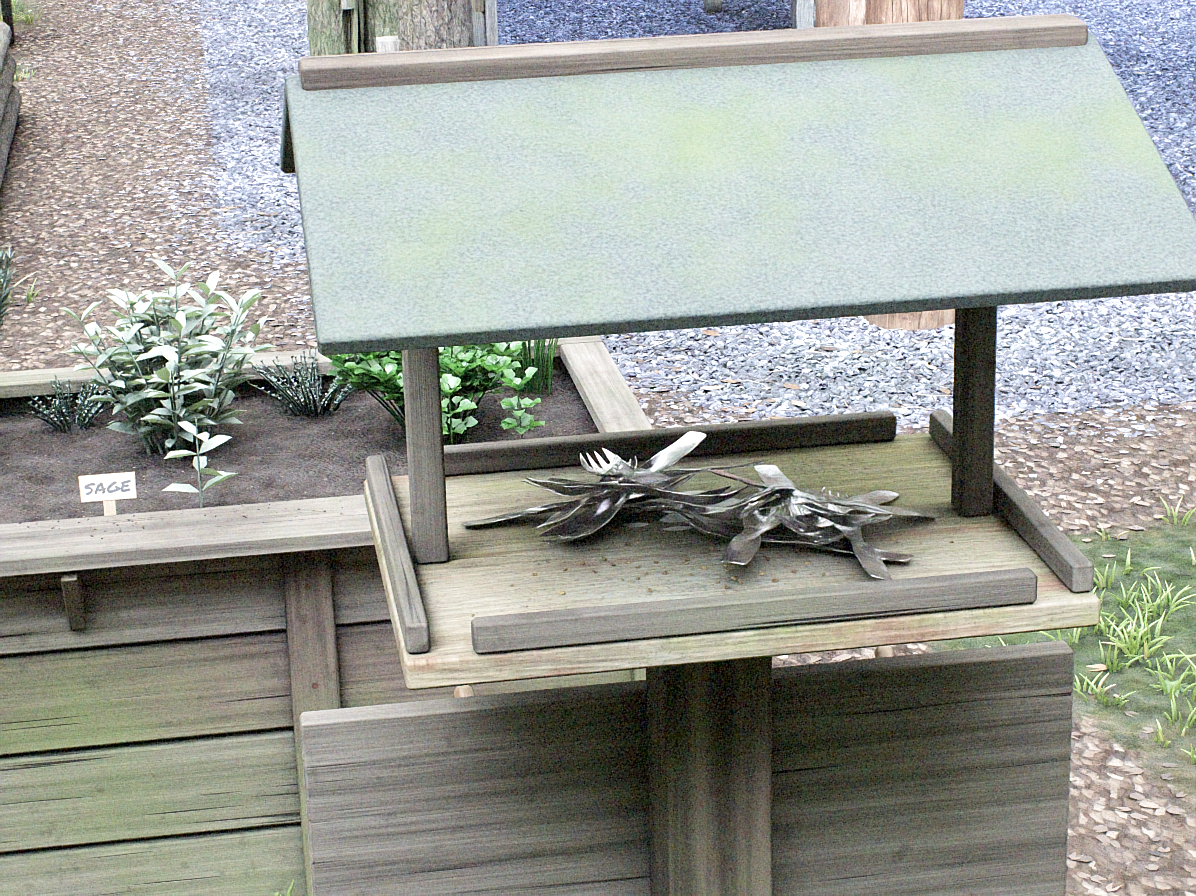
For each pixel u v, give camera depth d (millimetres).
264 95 9092
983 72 1700
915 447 1987
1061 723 1969
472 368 3611
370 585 3352
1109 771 3849
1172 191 1609
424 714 1878
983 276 1537
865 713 1938
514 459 1955
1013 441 5293
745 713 1830
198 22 10623
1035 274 1540
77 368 3572
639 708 1905
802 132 1640
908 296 1521
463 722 1884
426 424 1745
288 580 3308
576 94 1662
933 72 1698
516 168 1599
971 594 1671
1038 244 1563
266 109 8874
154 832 3416
